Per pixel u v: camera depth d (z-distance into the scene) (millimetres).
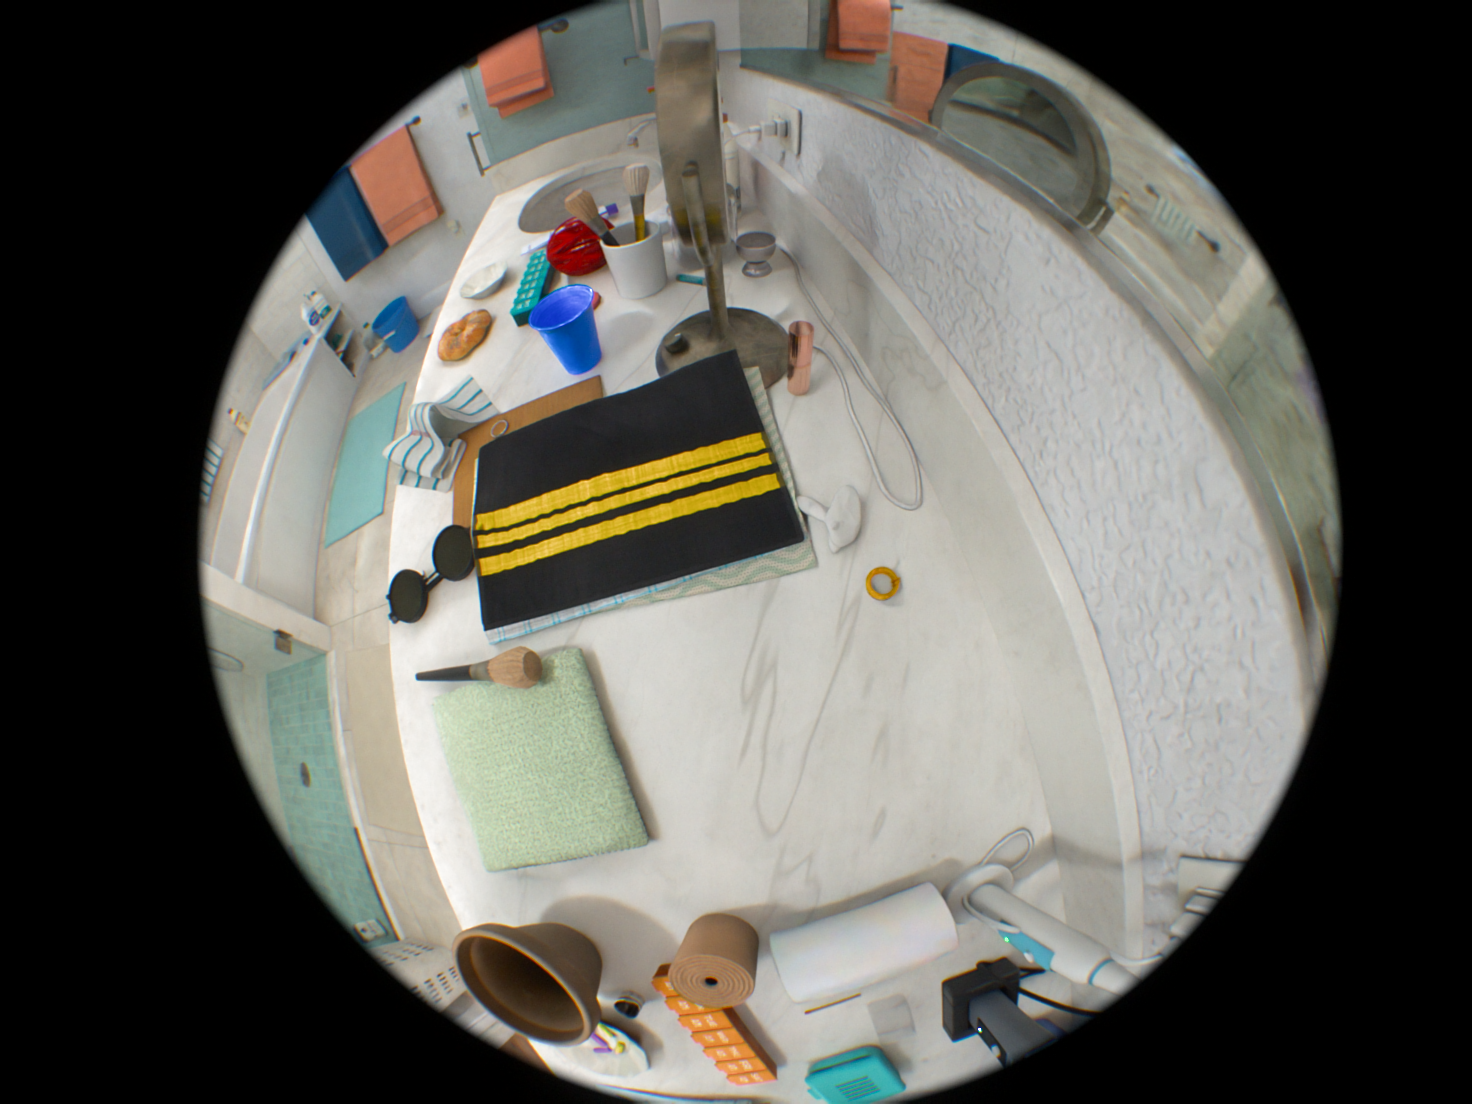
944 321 305
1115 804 188
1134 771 193
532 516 363
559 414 400
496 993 146
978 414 290
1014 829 271
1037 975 200
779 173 450
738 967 180
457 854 255
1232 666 117
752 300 474
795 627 339
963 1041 174
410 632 333
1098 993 138
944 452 340
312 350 1203
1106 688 217
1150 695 182
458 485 385
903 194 270
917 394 352
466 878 246
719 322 393
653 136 756
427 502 384
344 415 1583
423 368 468
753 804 290
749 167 524
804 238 453
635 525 360
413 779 279
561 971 157
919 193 251
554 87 510
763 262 474
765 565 353
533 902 246
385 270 1434
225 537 881
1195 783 133
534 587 341
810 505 356
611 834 258
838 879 265
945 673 323
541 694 296
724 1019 190
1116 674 215
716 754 304
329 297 1283
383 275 1453
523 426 408
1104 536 211
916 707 314
